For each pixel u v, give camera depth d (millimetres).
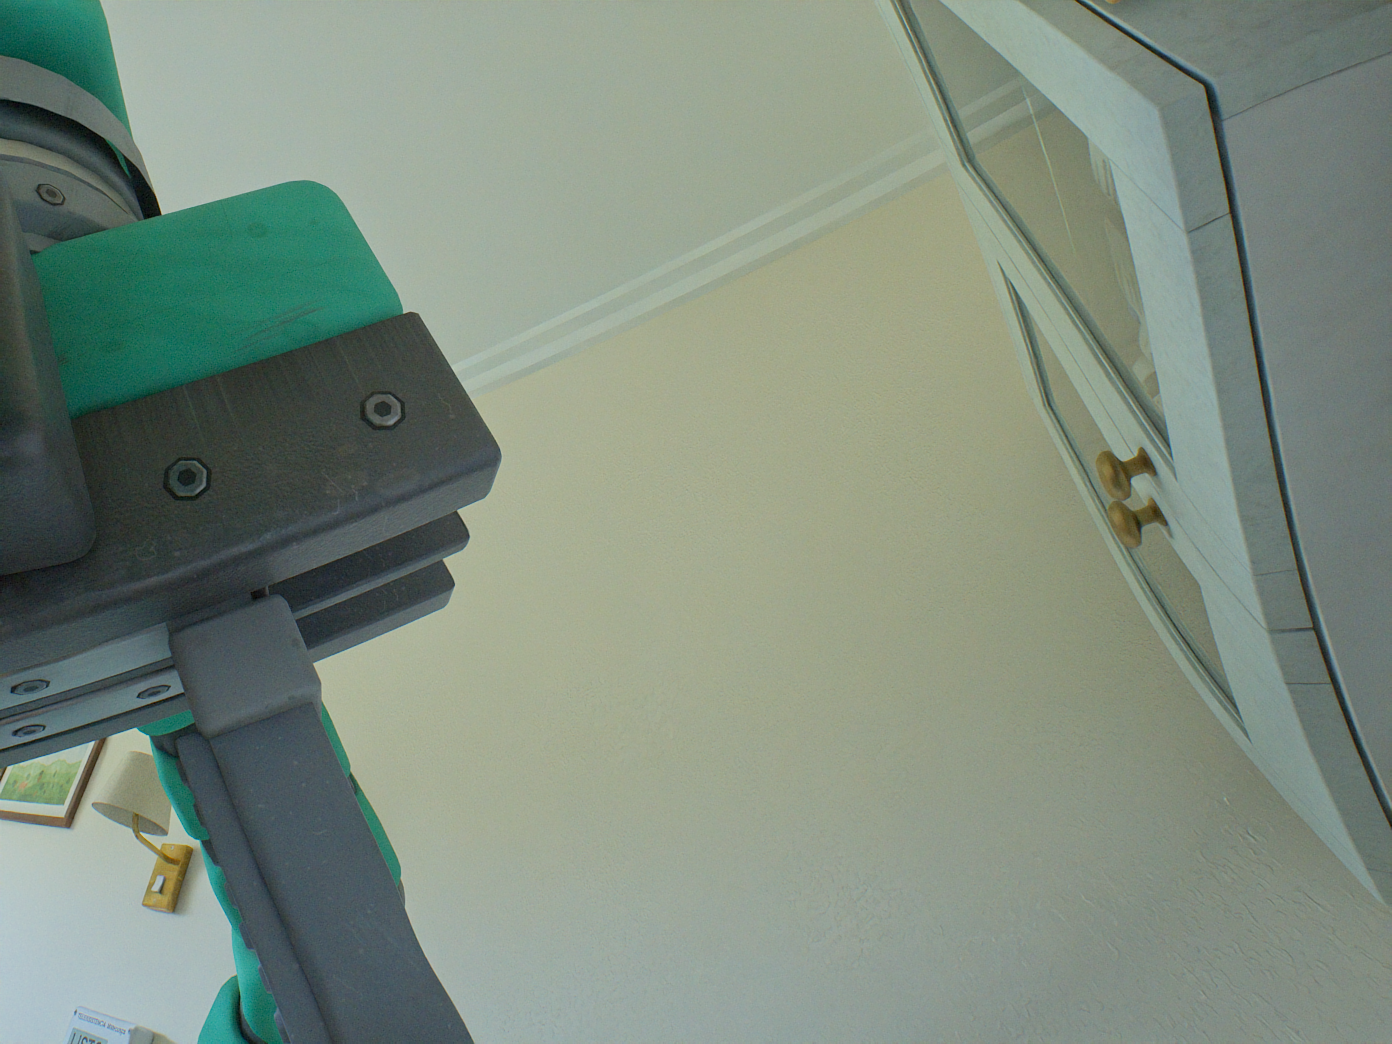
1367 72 193
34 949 1244
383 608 103
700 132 1484
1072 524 766
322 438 80
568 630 1185
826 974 606
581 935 780
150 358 85
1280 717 390
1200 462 314
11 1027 1124
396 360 87
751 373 1339
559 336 1762
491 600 1340
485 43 1479
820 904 655
